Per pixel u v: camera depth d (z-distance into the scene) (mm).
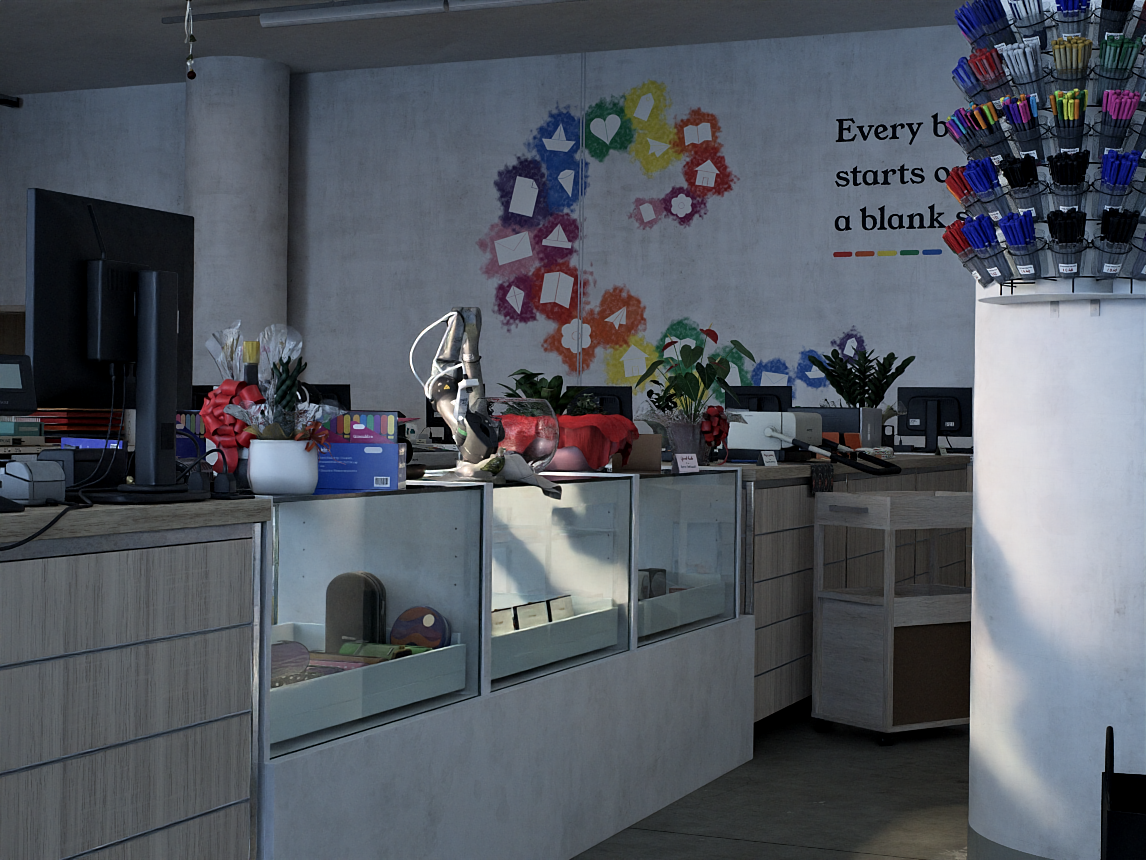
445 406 4415
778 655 6238
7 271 17547
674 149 14829
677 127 14819
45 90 17249
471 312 4662
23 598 2667
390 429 3755
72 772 2776
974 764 4440
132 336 3049
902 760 5915
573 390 5256
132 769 2913
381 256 15912
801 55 14407
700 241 14740
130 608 2903
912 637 6230
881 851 4646
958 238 4094
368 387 15962
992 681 4330
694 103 14762
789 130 14445
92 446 3548
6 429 11166
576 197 15174
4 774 2635
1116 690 4055
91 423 11988
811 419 7119
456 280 15620
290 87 16283
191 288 3261
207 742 3105
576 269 15173
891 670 6146
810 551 6593
